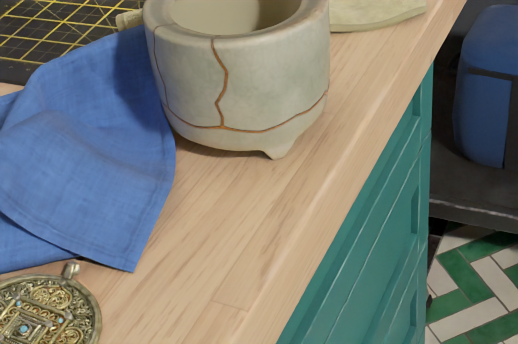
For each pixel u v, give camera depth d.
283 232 0.325
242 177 0.355
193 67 0.328
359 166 0.400
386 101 0.430
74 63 0.358
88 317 0.274
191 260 0.307
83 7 0.489
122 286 0.291
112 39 0.371
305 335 0.450
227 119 0.343
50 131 0.311
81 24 0.469
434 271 1.497
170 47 0.327
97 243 0.299
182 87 0.336
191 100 0.339
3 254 0.281
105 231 0.304
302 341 0.446
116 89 0.382
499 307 1.423
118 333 0.270
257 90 0.338
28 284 0.284
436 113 1.678
